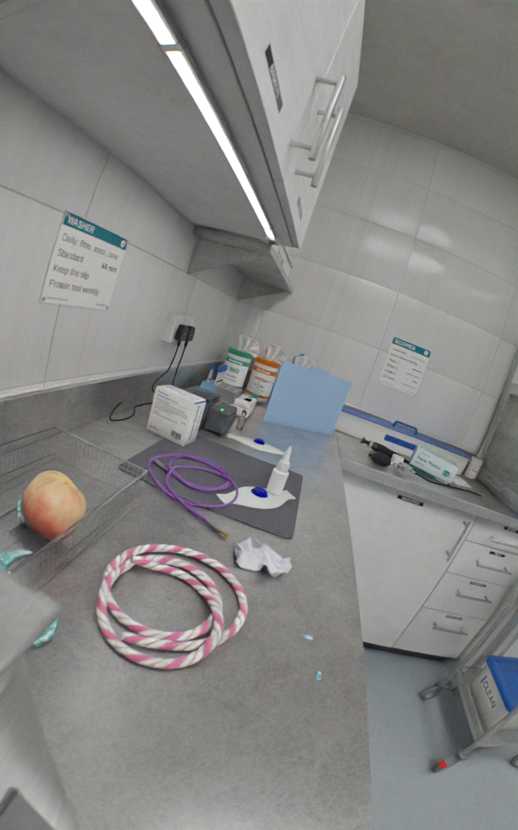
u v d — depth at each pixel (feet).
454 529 3.827
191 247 3.124
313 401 4.335
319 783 0.595
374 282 5.157
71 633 0.861
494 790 1.985
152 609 1.103
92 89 0.889
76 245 1.673
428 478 4.098
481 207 4.570
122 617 0.983
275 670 0.997
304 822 0.469
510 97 2.650
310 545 1.887
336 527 2.188
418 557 3.967
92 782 0.447
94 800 0.402
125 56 0.687
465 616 4.008
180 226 2.745
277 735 0.742
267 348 5.370
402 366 5.306
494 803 1.792
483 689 2.970
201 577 1.333
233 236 2.951
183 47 0.618
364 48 2.940
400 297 5.128
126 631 0.964
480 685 3.068
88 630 0.903
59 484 1.154
